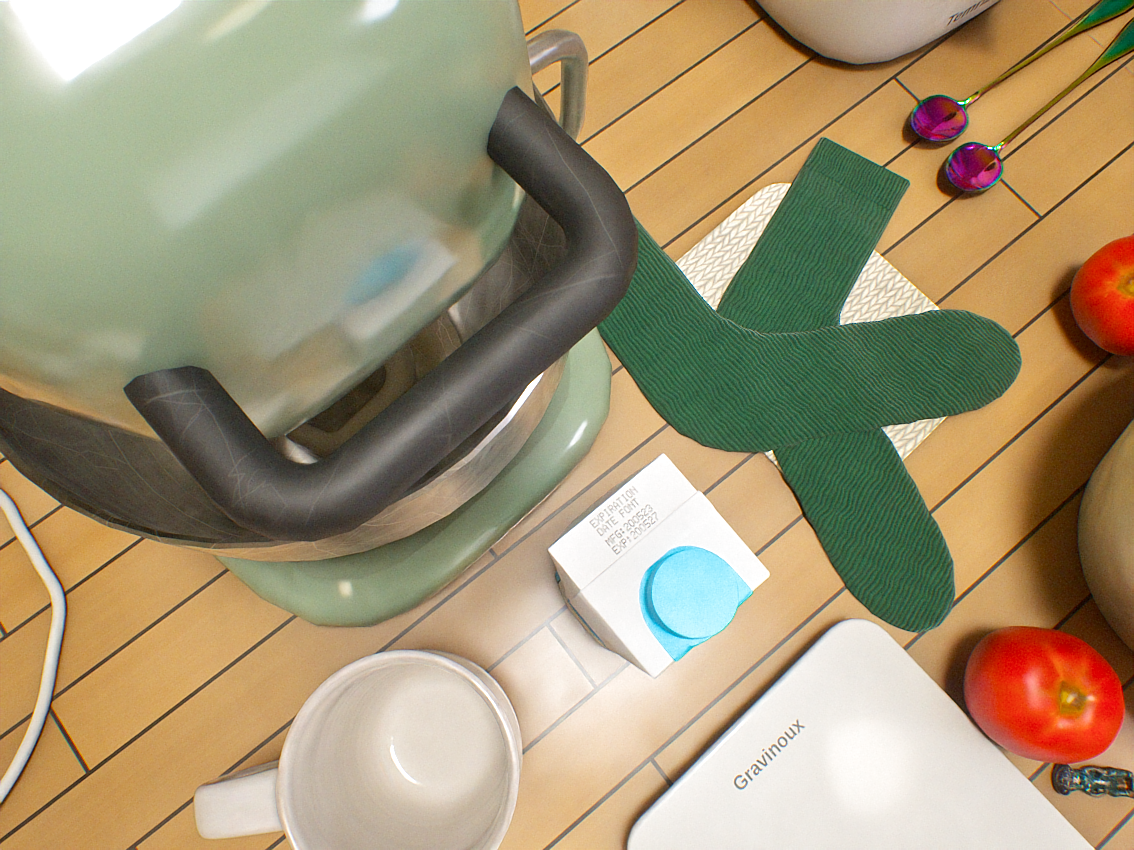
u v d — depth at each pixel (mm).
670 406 430
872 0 434
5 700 392
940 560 410
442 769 379
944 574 409
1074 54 495
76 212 93
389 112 110
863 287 449
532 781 385
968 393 430
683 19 499
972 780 368
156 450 323
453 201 134
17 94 88
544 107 261
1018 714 346
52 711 391
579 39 295
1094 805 384
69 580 407
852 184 466
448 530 378
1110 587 373
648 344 436
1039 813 365
